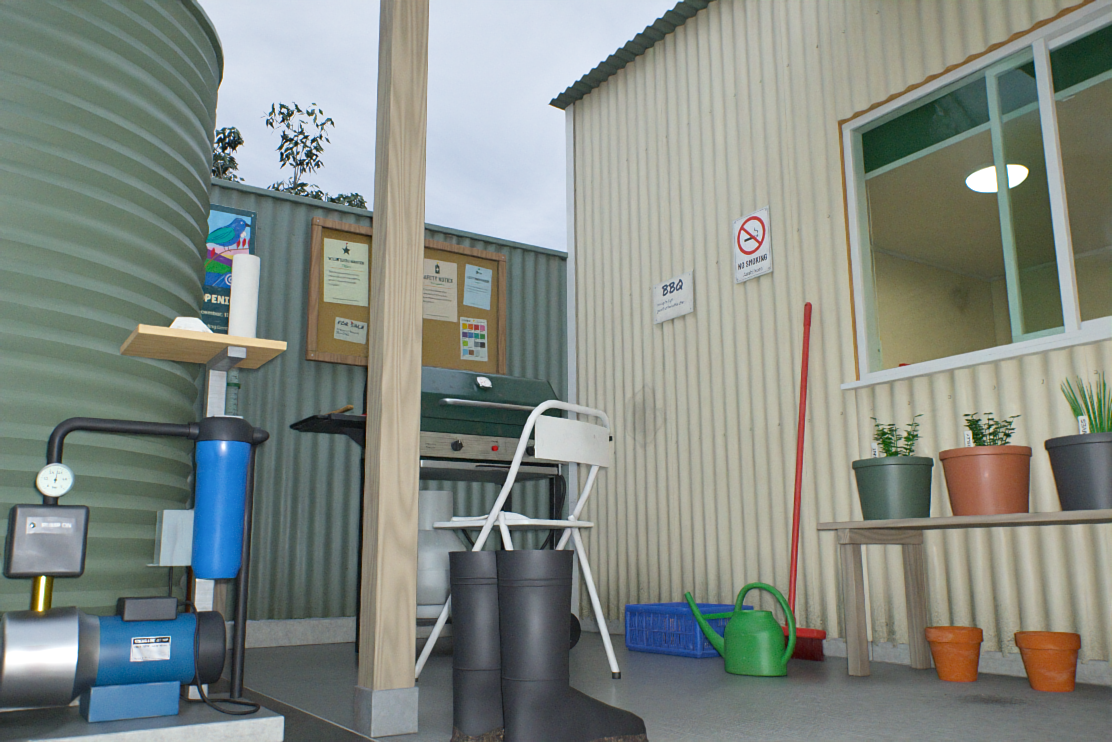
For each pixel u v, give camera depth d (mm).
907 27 3198
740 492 3678
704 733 1824
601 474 4470
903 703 2177
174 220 2570
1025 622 2645
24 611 1723
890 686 2463
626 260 4472
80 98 2290
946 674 2561
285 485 3891
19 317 2112
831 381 3330
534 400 3634
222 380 2092
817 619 3289
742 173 3826
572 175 4935
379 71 2143
